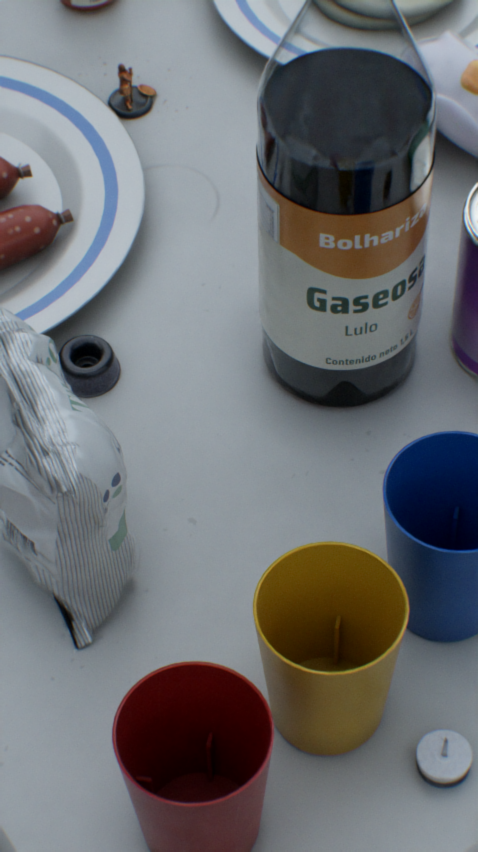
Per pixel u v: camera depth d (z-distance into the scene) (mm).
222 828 877
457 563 930
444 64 1168
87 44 1291
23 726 983
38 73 1247
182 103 1254
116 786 962
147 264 1171
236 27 1269
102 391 1111
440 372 1115
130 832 947
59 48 1290
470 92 1165
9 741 978
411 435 1088
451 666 998
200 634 1014
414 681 993
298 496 1065
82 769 968
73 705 990
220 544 1047
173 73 1272
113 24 1303
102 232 1164
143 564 1041
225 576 1035
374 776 961
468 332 1089
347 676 887
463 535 1023
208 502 1064
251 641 1010
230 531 1052
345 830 944
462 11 1294
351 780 960
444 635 998
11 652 1010
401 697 988
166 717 917
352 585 948
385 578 925
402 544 941
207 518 1058
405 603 905
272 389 1110
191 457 1083
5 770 969
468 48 1175
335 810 951
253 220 1190
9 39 1297
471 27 1278
